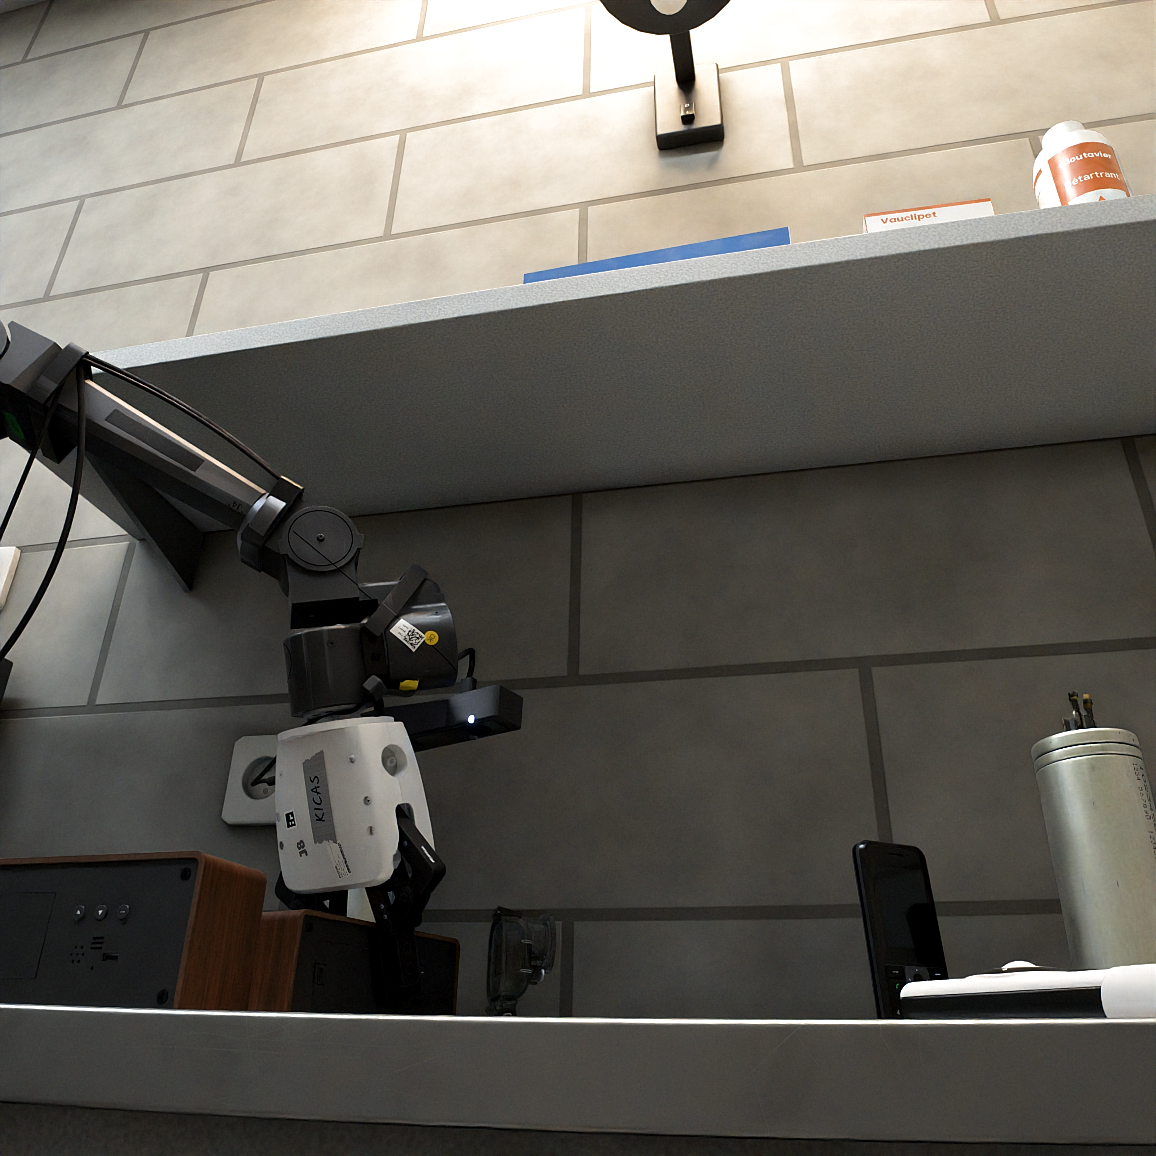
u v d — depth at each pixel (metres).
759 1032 0.219
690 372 0.775
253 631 0.955
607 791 0.800
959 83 1.083
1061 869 0.451
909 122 1.072
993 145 1.029
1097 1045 0.203
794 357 0.756
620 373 0.778
